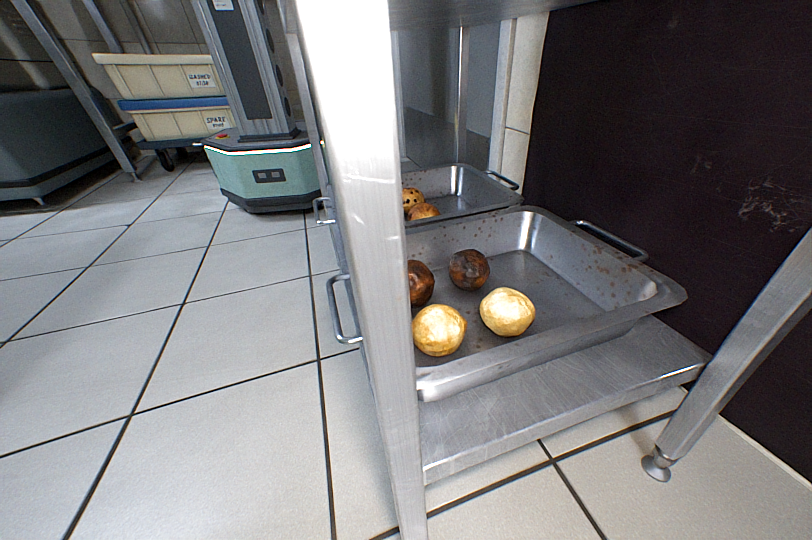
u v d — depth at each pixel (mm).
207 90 1611
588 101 573
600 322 299
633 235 544
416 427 182
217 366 617
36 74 1521
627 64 493
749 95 381
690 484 422
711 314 458
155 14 1801
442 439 280
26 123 1323
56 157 1406
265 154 1029
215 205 1317
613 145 538
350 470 449
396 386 157
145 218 1233
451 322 330
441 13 364
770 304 276
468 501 412
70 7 1719
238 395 560
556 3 364
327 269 877
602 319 302
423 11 334
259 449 481
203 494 439
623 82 504
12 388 611
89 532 420
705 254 449
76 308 793
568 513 399
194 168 1792
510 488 422
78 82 1396
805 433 407
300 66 586
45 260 996
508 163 854
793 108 353
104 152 1696
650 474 427
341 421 509
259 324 708
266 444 487
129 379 605
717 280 443
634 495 412
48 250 1048
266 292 804
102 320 751
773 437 435
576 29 566
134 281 877
